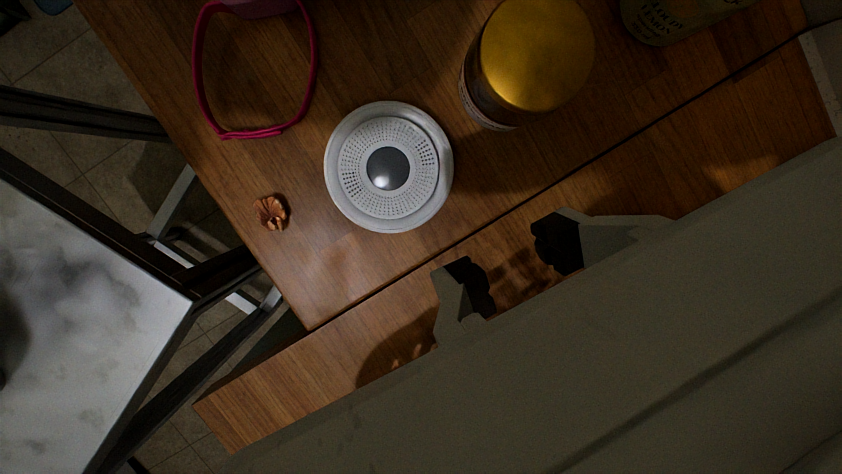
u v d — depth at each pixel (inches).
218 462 54.80
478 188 12.79
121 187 47.66
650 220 4.72
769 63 12.22
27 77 45.21
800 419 2.27
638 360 2.82
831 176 3.86
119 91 45.64
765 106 12.46
